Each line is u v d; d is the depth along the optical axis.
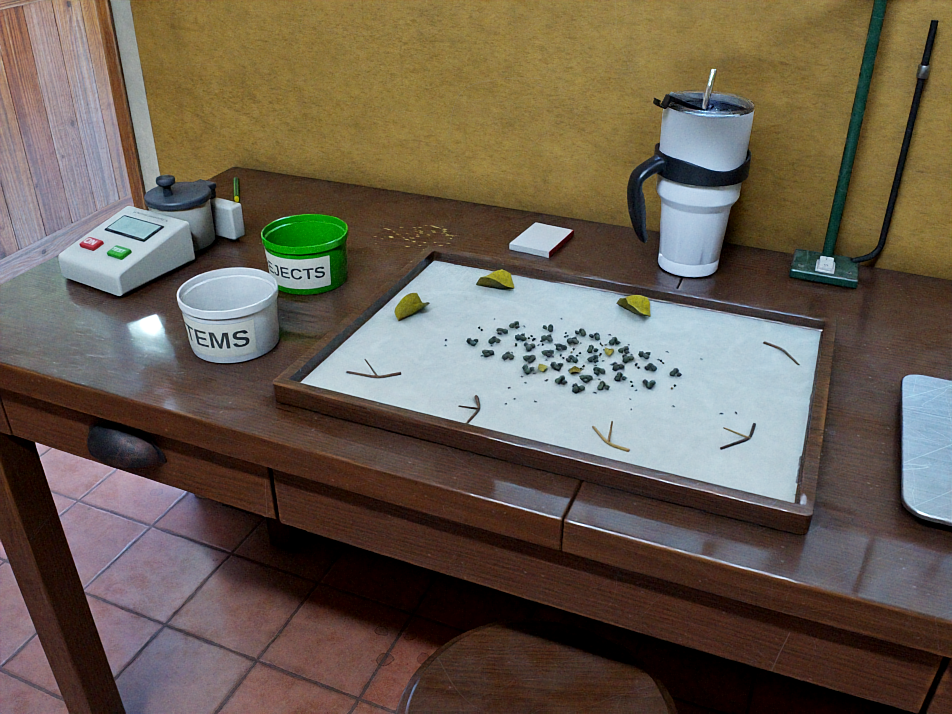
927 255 1.050
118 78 1.389
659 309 0.955
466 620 1.566
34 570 1.087
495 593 1.623
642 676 0.919
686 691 1.434
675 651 1.506
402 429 0.763
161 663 1.472
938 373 0.862
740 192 1.103
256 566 1.676
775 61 1.012
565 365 0.852
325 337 0.871
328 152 1.313
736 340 0.897
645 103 1.096
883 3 0.903
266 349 0.883
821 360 0.840
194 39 1.307
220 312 0.832
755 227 1.118
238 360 0.868
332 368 0.845
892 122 0.994
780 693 1.429
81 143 2.516
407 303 0.940
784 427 0.765
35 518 1.065
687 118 0.942
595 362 0.851
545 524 0.684
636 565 0.668
